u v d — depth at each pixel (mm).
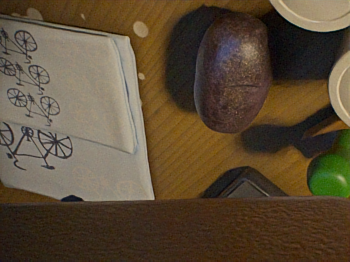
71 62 416
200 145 442
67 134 474
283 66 366
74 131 465
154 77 416
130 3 382
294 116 389
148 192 489
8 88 468
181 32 381
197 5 362
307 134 377
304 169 416
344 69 266
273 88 381
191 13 368
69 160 507
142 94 432
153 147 465
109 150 475
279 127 400
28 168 537
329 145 370
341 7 247
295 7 255
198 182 471
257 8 347
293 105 383
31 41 415
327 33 340
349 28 283
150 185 488
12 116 484
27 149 523
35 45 417
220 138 429
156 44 396
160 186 494
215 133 428
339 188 324
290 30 348
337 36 338
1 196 610
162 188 494
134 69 410
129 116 433
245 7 350
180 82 409
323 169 323
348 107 278
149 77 418
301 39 349
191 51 388
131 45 405
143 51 404
